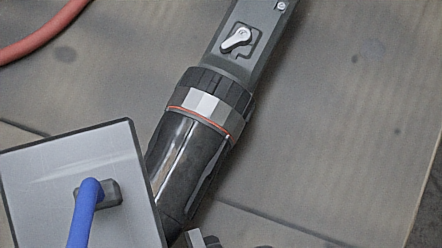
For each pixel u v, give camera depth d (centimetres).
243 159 44.3
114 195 24.4
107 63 46.2
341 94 45.3
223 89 41.2
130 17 47.0
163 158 40.5
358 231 42.9
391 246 42.7
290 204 43.5
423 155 44.1
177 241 43.1
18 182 26.1
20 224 26.0
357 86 45.5
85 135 26.4
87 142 26.3
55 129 45.1
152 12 47.2
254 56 42.7
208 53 42.9
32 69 46.2
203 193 41.4
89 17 47.1
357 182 43.9
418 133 44.5
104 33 46.8
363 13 46.8
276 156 44.3
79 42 46.8
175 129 40.8
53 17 46.5
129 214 26.2
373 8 46.8
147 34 46.7
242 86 41.9
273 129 44.8
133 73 46.0
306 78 45.6
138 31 46.7
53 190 26.1
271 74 45.8
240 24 43.1
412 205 43.4
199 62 42.9
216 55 42.8
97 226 26.1
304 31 46.5
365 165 44.0
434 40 46.3
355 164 44.2
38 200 26.1
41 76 46.0
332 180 43.9
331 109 45.0
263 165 44.2
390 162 44.0
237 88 41.4
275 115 45.0
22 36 46.8
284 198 43.6
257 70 42.7
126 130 26.5
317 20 46.8
